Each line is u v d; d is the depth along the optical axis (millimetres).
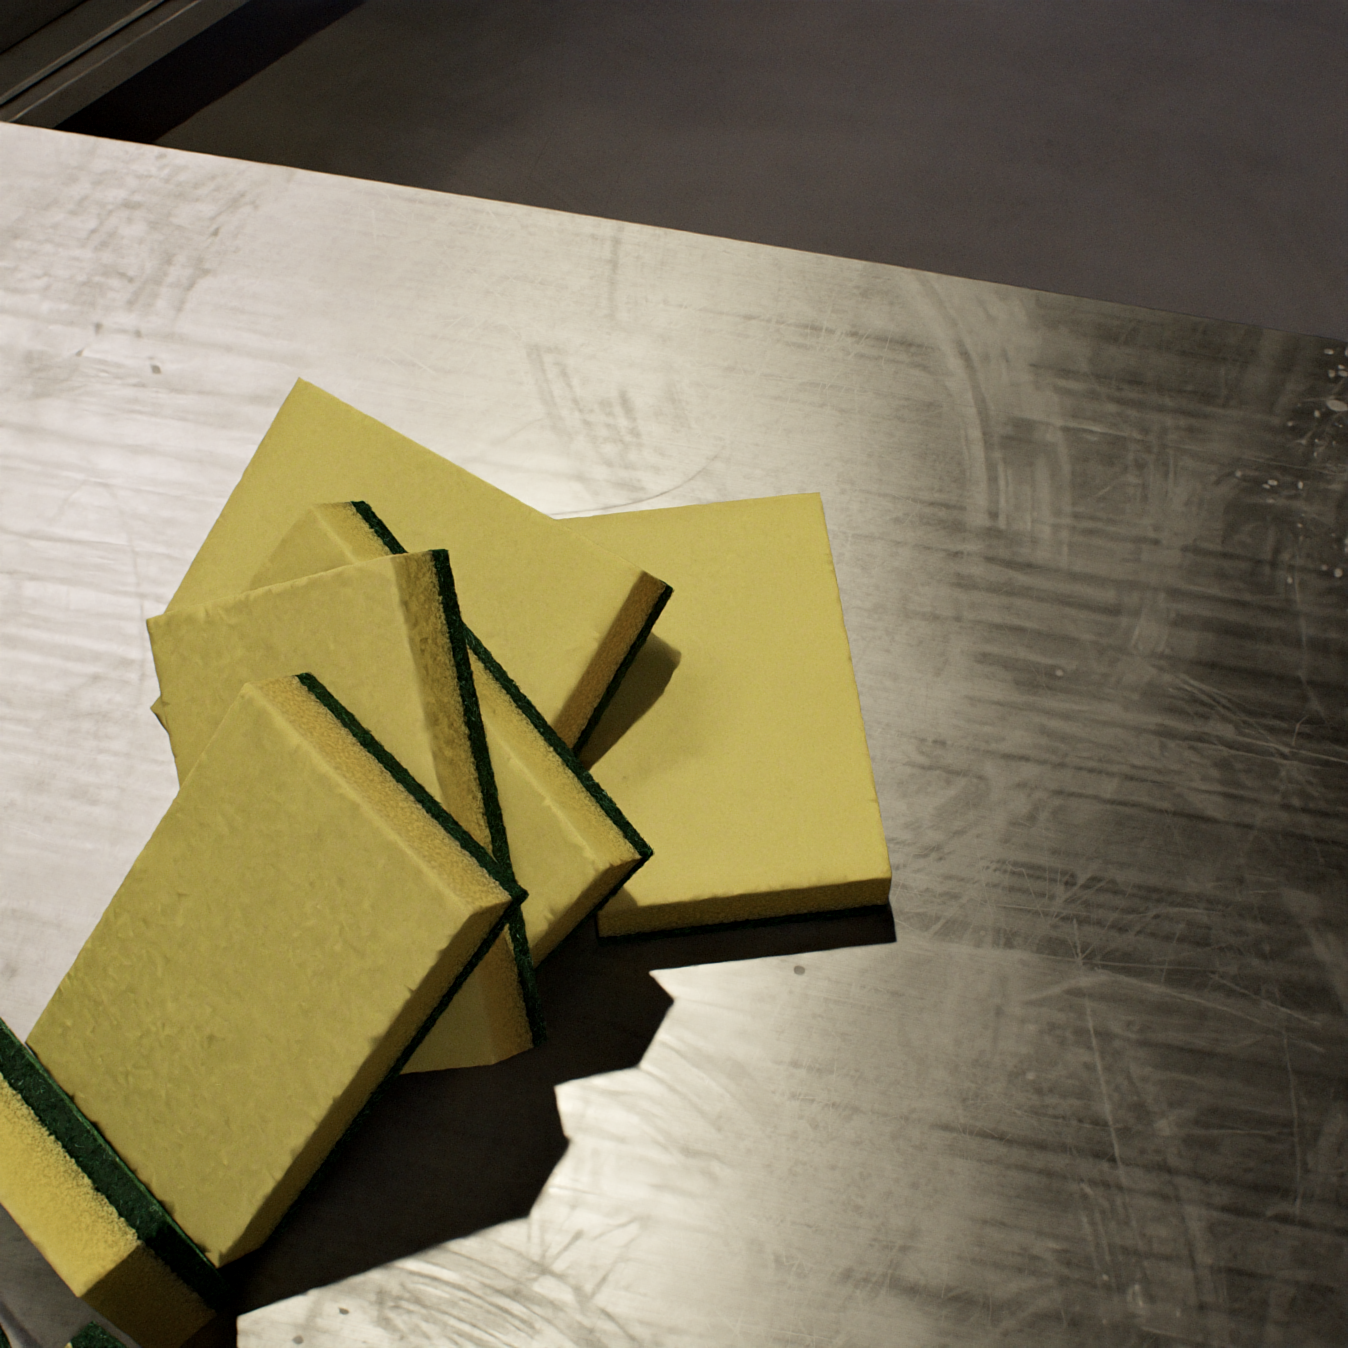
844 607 709
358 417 666
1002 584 714
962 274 1920
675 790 646
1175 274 1922
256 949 564
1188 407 749
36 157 803
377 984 546
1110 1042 637
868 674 697
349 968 550
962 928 655
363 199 793
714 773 649
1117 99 2023
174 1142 584
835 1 2083
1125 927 655
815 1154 621
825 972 648
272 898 560
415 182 1970
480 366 756
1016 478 734
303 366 756
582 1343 594
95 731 686
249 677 592
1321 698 694
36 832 669
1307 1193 615
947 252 1932
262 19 2069
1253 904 659
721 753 652
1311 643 704
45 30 1858
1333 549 721
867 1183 617
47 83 1843
